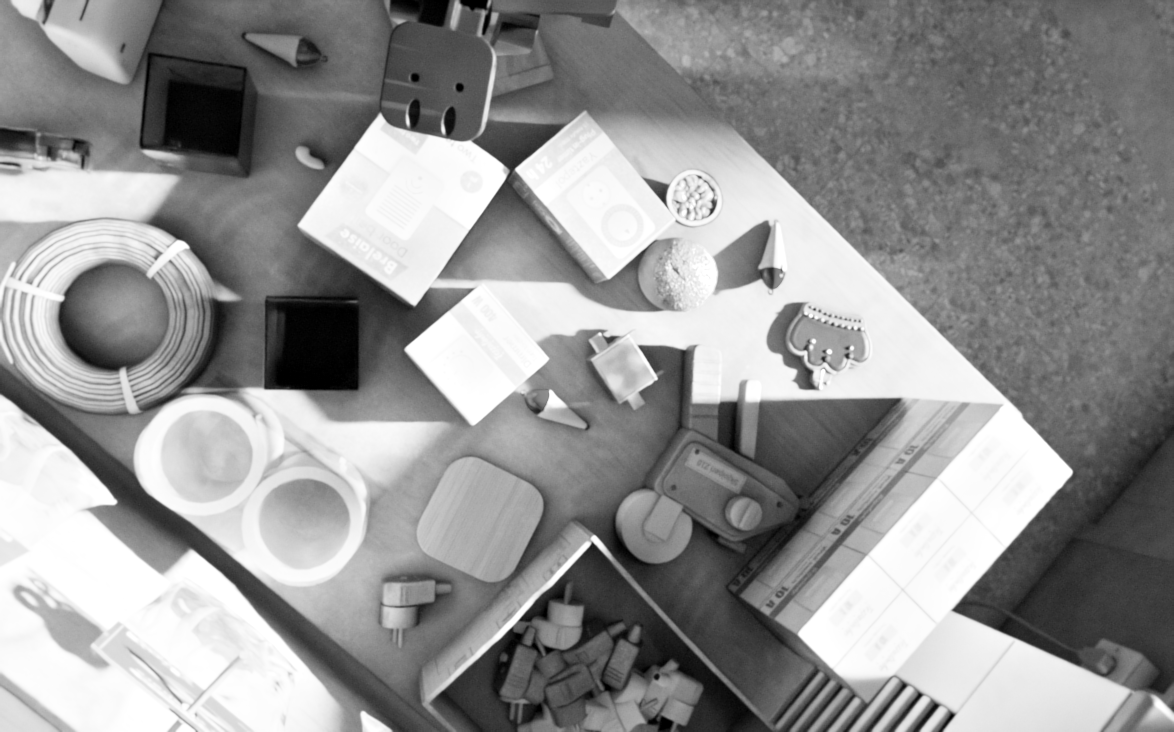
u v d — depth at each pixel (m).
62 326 0.903
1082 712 0.840
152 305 0.917
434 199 0.910
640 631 0.948
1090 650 1.612
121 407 0.873
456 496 0.958
